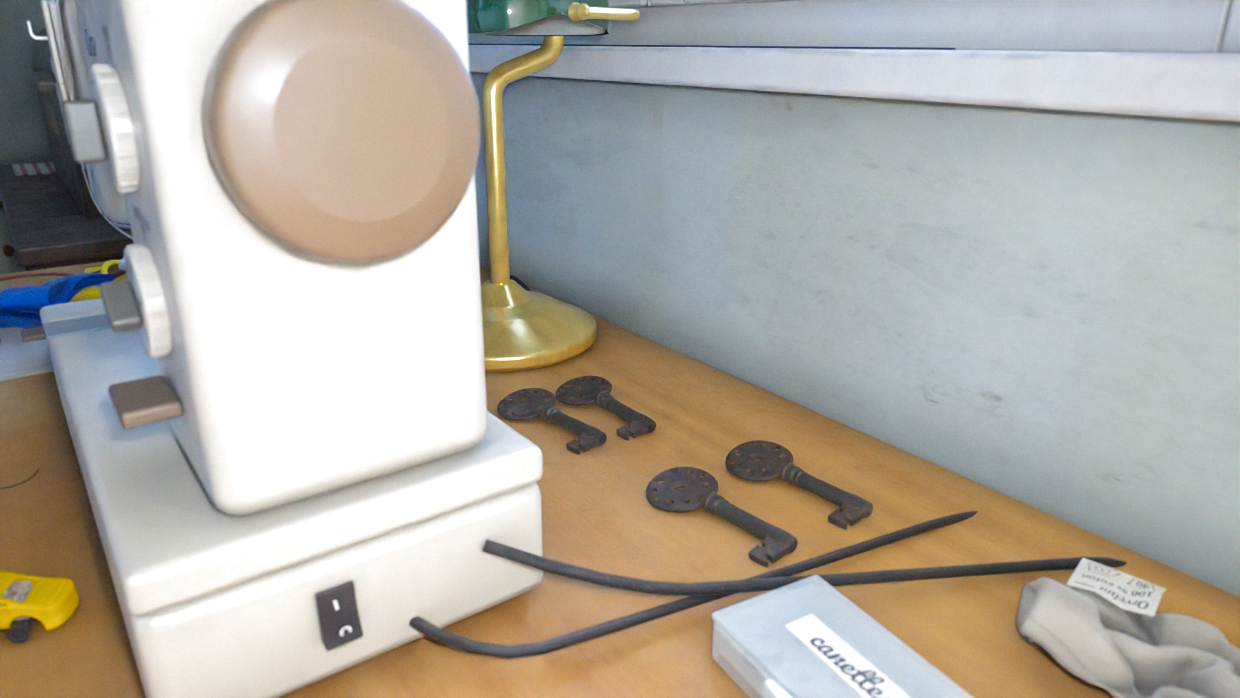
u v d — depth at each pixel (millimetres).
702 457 562
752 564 447
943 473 544
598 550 458
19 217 1203
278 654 335
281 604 329
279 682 339
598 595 420
